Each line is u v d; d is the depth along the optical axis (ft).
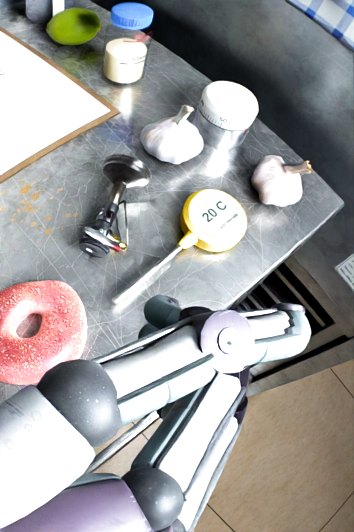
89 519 0.246
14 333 1.015
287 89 1.464
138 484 0.283
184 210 1.205
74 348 1.010
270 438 3.916
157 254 1.211
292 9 1.149
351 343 2.167
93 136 1.333
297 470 3.833
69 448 0.267
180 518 0.330
